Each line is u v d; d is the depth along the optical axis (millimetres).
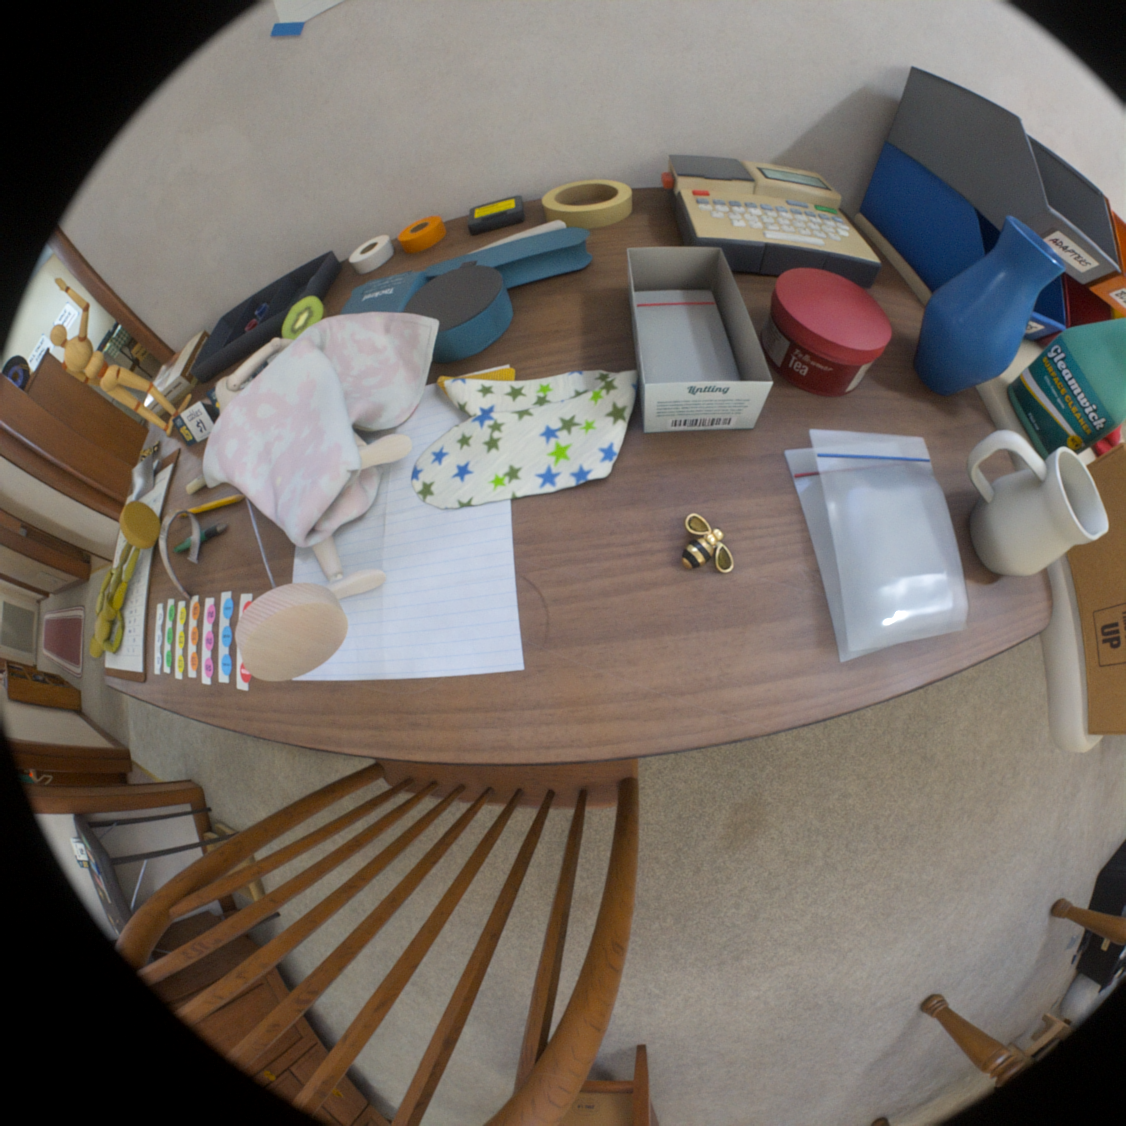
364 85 152
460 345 265
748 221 281
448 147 279
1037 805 676
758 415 238
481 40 151
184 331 319
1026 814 675
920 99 162
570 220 329
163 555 186
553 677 208
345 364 236
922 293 325
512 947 661
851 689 201
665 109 275
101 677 780
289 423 190
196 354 310
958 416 261
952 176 200
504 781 434
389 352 253
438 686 206
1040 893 520
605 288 302
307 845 214
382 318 248
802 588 220
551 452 246
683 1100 362
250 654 123
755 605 218
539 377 270
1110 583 165
